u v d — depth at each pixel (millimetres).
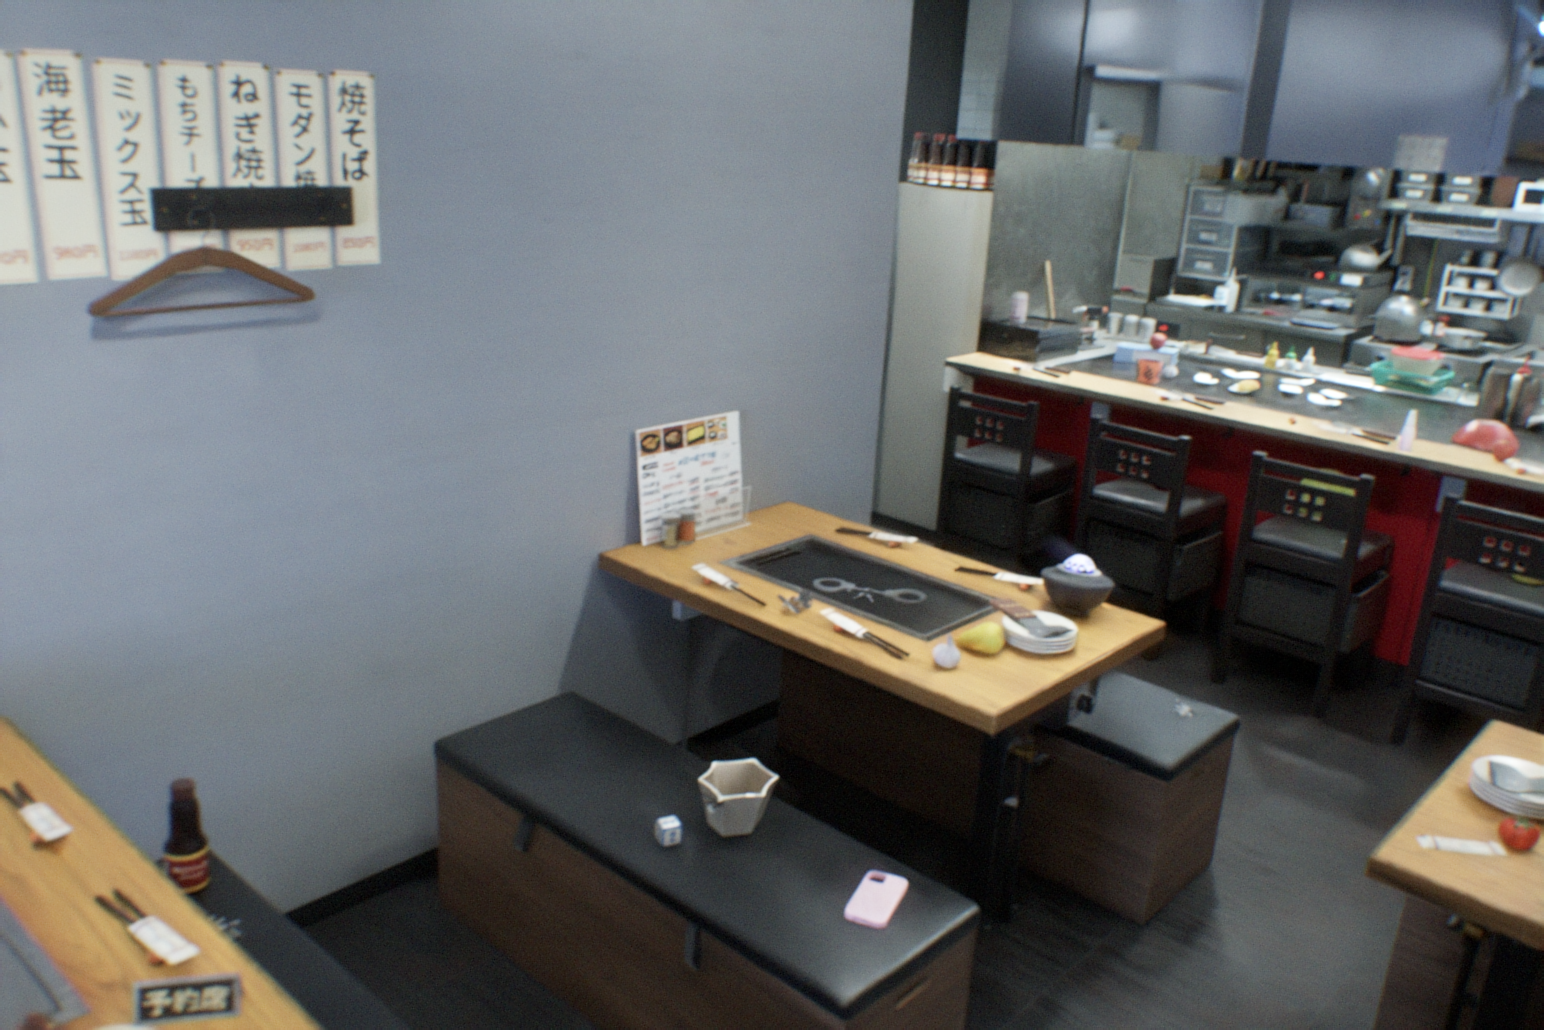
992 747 2866
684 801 2596
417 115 2532
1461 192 6155
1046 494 5040
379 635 2773
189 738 2505
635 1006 2463
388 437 2666
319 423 2542
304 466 2542
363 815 2862
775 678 3865
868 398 3858
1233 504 4609
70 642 2290
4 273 2064
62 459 2202
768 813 2572
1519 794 2181
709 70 3065
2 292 2070
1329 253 6948
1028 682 2590
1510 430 4396
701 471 3353
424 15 2490
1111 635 2851
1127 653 2824
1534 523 3579
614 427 3127
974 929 2329
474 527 2889
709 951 2271
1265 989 2798
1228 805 3551
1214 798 3146
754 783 2569
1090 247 5708
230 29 2229
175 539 2385
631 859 2395
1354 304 6516
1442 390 4961
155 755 2462
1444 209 6193
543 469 2995
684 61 3001
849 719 3512
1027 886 3124
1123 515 4446
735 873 2364
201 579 2442
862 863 2420
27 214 2067
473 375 2784
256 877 2697
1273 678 4393
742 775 2577
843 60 3404
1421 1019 2589
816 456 3742
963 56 5145
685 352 3242
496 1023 2565
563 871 2545
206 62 2214
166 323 2274
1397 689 4346
